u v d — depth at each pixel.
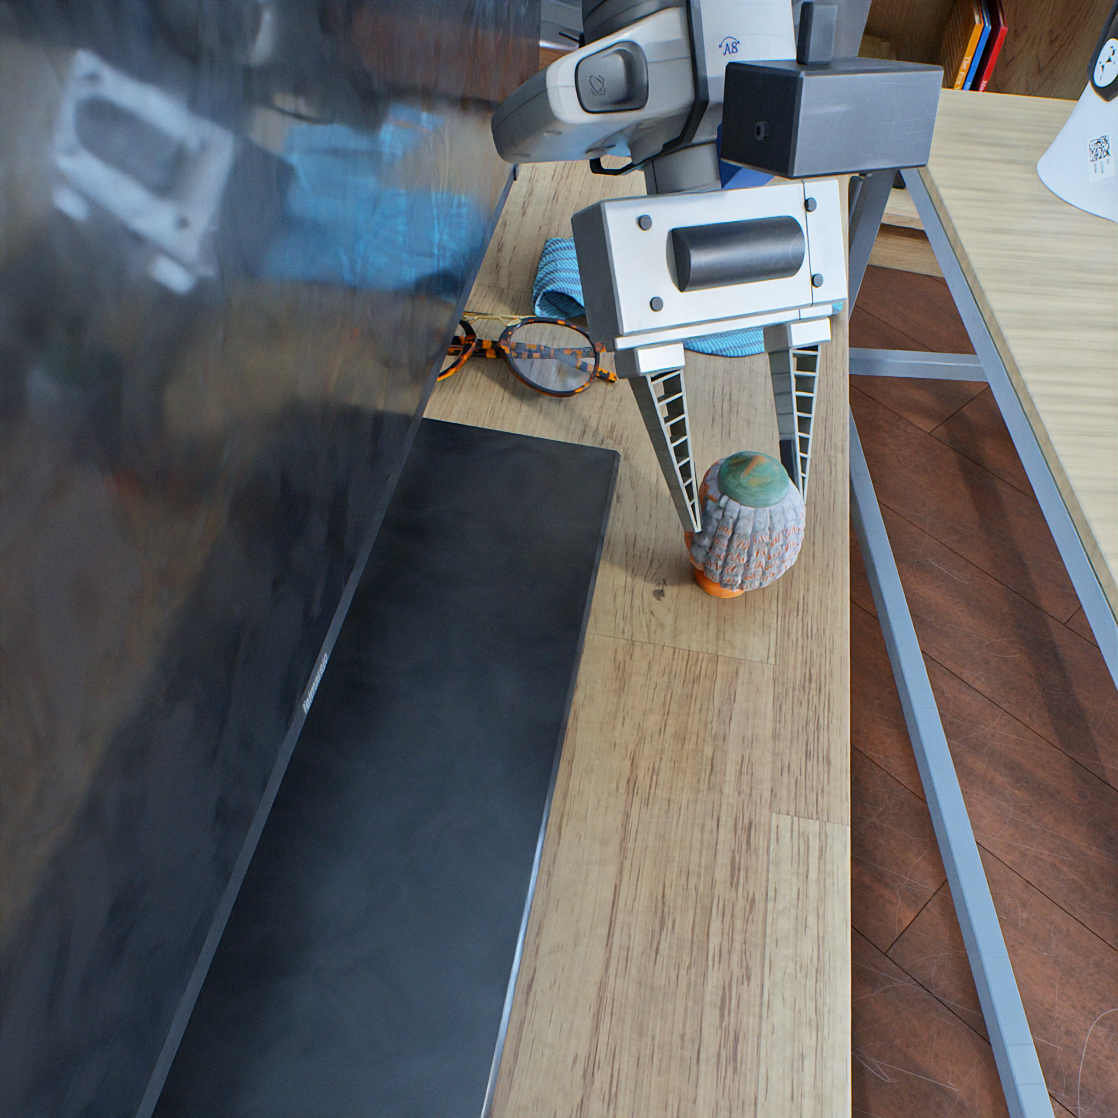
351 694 0.445
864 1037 0.961
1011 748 1.180
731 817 0.445
